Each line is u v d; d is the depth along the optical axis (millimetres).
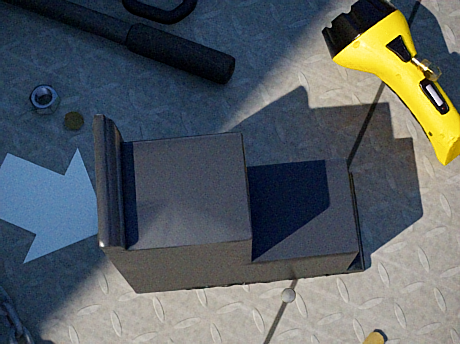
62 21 921
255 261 734
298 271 801
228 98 907
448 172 876
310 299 837
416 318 828
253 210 747
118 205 636
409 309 832
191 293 842
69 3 917
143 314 836
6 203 874
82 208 871
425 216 861
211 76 890
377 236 856
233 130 895
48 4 916
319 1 942
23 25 941
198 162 660
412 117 896
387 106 900
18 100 912
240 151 662
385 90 906
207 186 655
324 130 893
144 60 923
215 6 942
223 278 798
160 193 654
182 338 828
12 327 816
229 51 924
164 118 901
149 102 907
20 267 854
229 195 652
